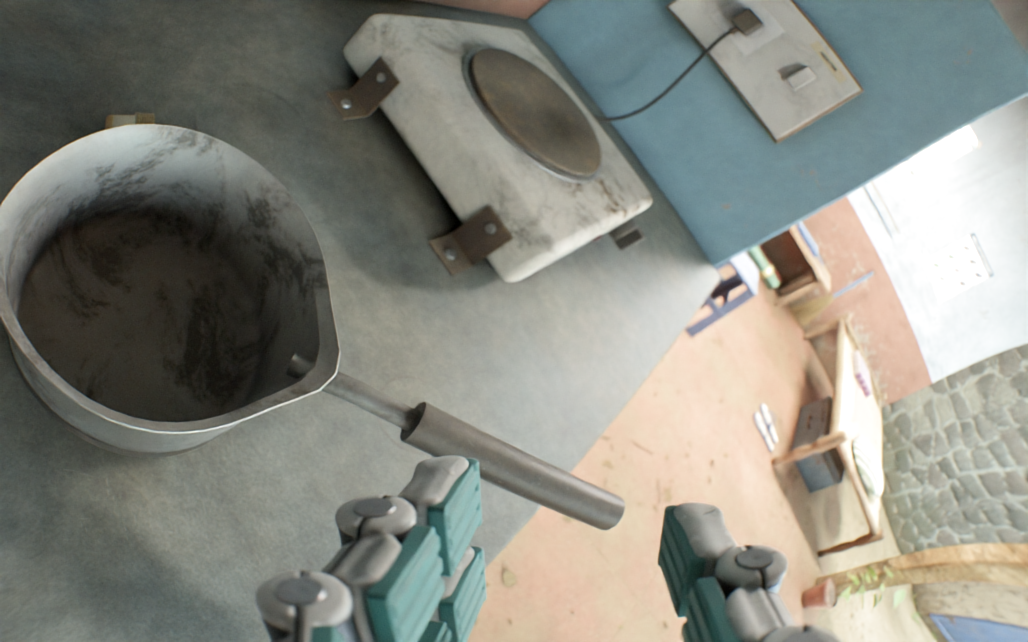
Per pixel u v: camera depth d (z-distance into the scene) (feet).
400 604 0.245
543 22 2.938
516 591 4.433
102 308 0.846
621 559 5.460
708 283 2.800
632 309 2.127
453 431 0.857
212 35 1.327
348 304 1.271
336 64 1.641
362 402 0.829
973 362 11.382
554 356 1.680
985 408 11.509
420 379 1.310
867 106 2.210
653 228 2.635
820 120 2.384
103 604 0.626
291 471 0.991
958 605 12.508
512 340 1.589
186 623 0.692
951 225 10.781
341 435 1.103
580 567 5.044
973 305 11.001
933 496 13.019
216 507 0.852
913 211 11.318
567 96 2.004
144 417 0.825
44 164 0.601
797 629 0.223
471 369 1.433
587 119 2.017
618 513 0.953
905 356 12.598
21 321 0.703
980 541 12.624
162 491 0.795
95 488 0.705
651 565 5.718
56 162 0.621
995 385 11.235
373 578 0.252
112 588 0.644
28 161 0.830
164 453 0.759
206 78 1.255
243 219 0.964
